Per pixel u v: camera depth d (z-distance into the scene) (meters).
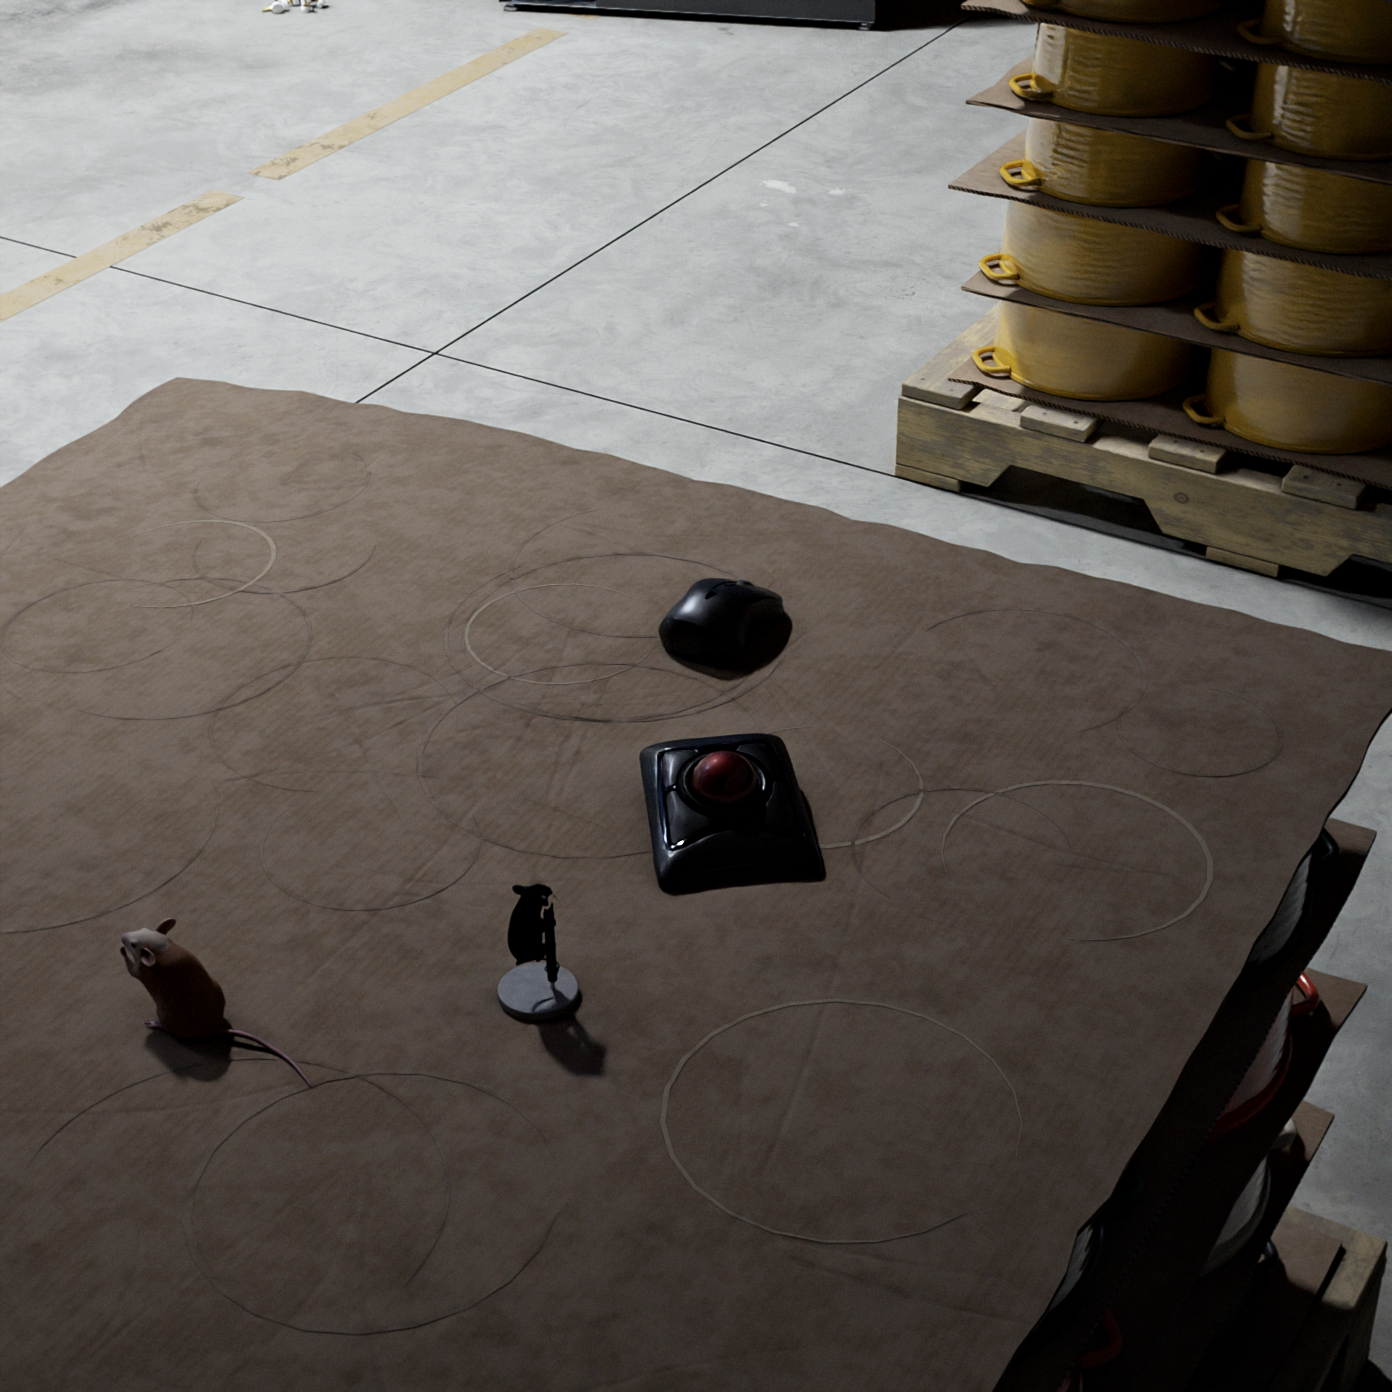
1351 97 3.039
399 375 3.818
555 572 1.960
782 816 1.651
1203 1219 1.755
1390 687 1.819
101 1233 1.373
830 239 4.237
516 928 1.500
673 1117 1.447
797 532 2.011
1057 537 3.396
